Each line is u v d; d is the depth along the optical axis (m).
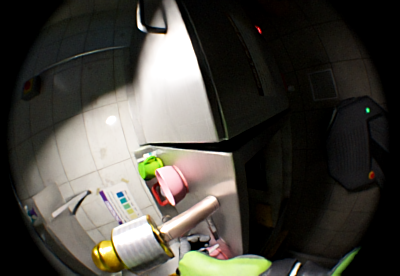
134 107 0.506
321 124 0.480
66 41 0.187
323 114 0.451
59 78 0.234
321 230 0.442
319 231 0.460
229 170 0.149
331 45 0.206
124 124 0.495
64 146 0.291
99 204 0.379
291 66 0.529
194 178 0.247
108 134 0.445
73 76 0.293
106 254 0.070
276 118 0.392
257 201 0.539
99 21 0.293
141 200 0.522
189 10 0.107
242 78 0.167
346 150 0.243
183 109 0.165
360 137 0.158
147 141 0.510
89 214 0.330
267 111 0.226
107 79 0.424
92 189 0.370
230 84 0.145
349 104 0.191
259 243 0.404
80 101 0.343
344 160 0.255
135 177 0.517
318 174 0.543
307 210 0.622
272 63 0.347
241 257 0.066
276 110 0.278
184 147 0.260
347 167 0.236
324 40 0.230
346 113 0.218
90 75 0.359
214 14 0.143
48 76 0.174
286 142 0.584
